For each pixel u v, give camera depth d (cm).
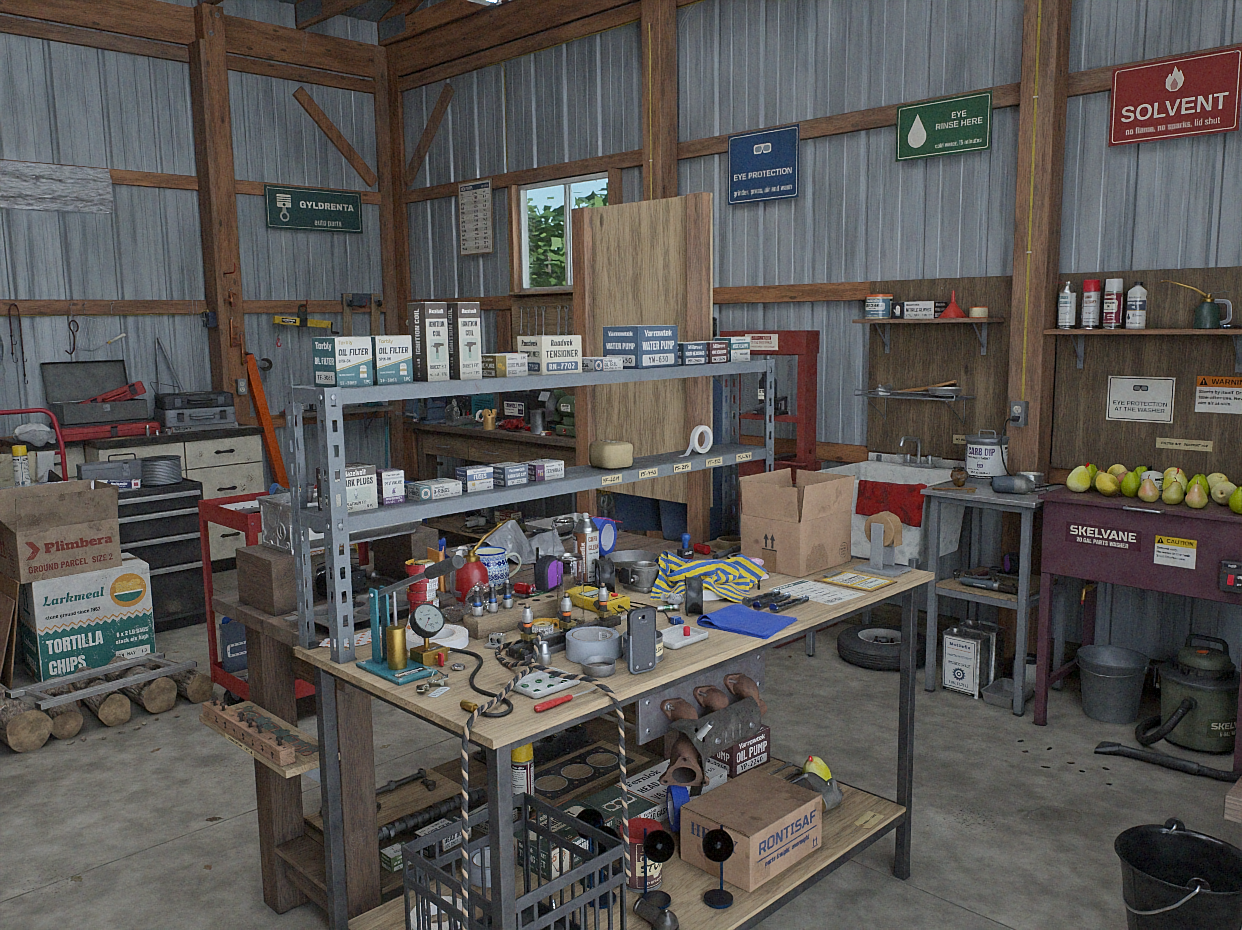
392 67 748.4
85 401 600.3
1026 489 394.6
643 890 239.2
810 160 508.0
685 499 322.7
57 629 442.5
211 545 630.6
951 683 420.9
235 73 679.0
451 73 699.1
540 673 196.1
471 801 286.1
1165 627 412.0
